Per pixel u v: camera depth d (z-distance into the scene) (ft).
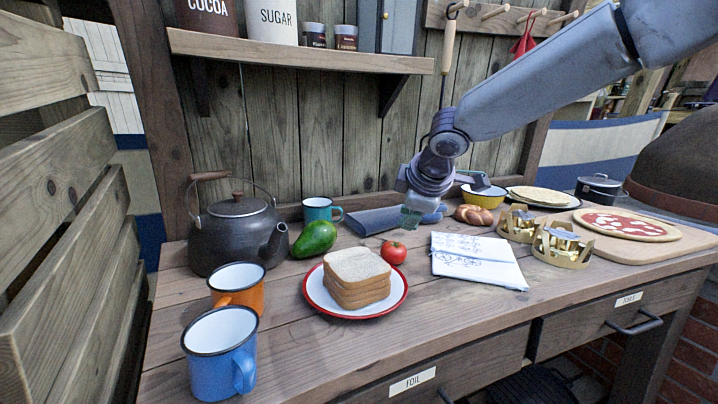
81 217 1.636
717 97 16.354
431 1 2.970
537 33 3.634
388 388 1.740
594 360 4.400
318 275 2.137
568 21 3.725
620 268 2.527
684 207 4.361
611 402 3.854
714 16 0.788
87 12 2.468
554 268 2.459
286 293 2.019
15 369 1.006
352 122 3.063
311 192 3.108
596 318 2.550
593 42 0.896
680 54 0.836
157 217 3.011
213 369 1.314
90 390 1.466
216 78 2.475
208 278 1.721
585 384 4.105
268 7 2.125
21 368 1.013
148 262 3.087
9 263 0.991
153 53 2.207
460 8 2.901
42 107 2.098
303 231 2.393
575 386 4.063
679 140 4.590
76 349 1.429
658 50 0.844
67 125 1.612
